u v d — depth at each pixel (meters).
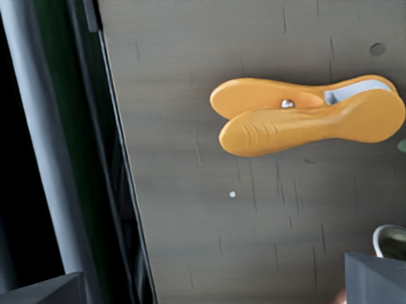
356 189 0.551
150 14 0.511
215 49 0.518
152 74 0.528
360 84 0.510
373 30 0.504
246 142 0.490
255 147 0.492
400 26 0.501
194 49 0.519
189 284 0.594
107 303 0.764
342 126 0.499
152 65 0.525
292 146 0.499
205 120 0.539
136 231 0.895
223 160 0.550
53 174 0.671
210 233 0.574
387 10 0.498
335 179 0.549
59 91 0.683
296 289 0.588
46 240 0.882
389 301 0.158
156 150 0.551
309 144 0.540
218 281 0.591
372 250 0.541
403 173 0.543
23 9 0.615
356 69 0.515
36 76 0.637
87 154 0.761
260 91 0.514
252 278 0.587
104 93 1.051
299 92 0.514
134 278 0.835
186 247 0.581
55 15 0.700
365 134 0.510
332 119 0.496
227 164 0.551
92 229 0.742
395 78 0.516
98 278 0.743
